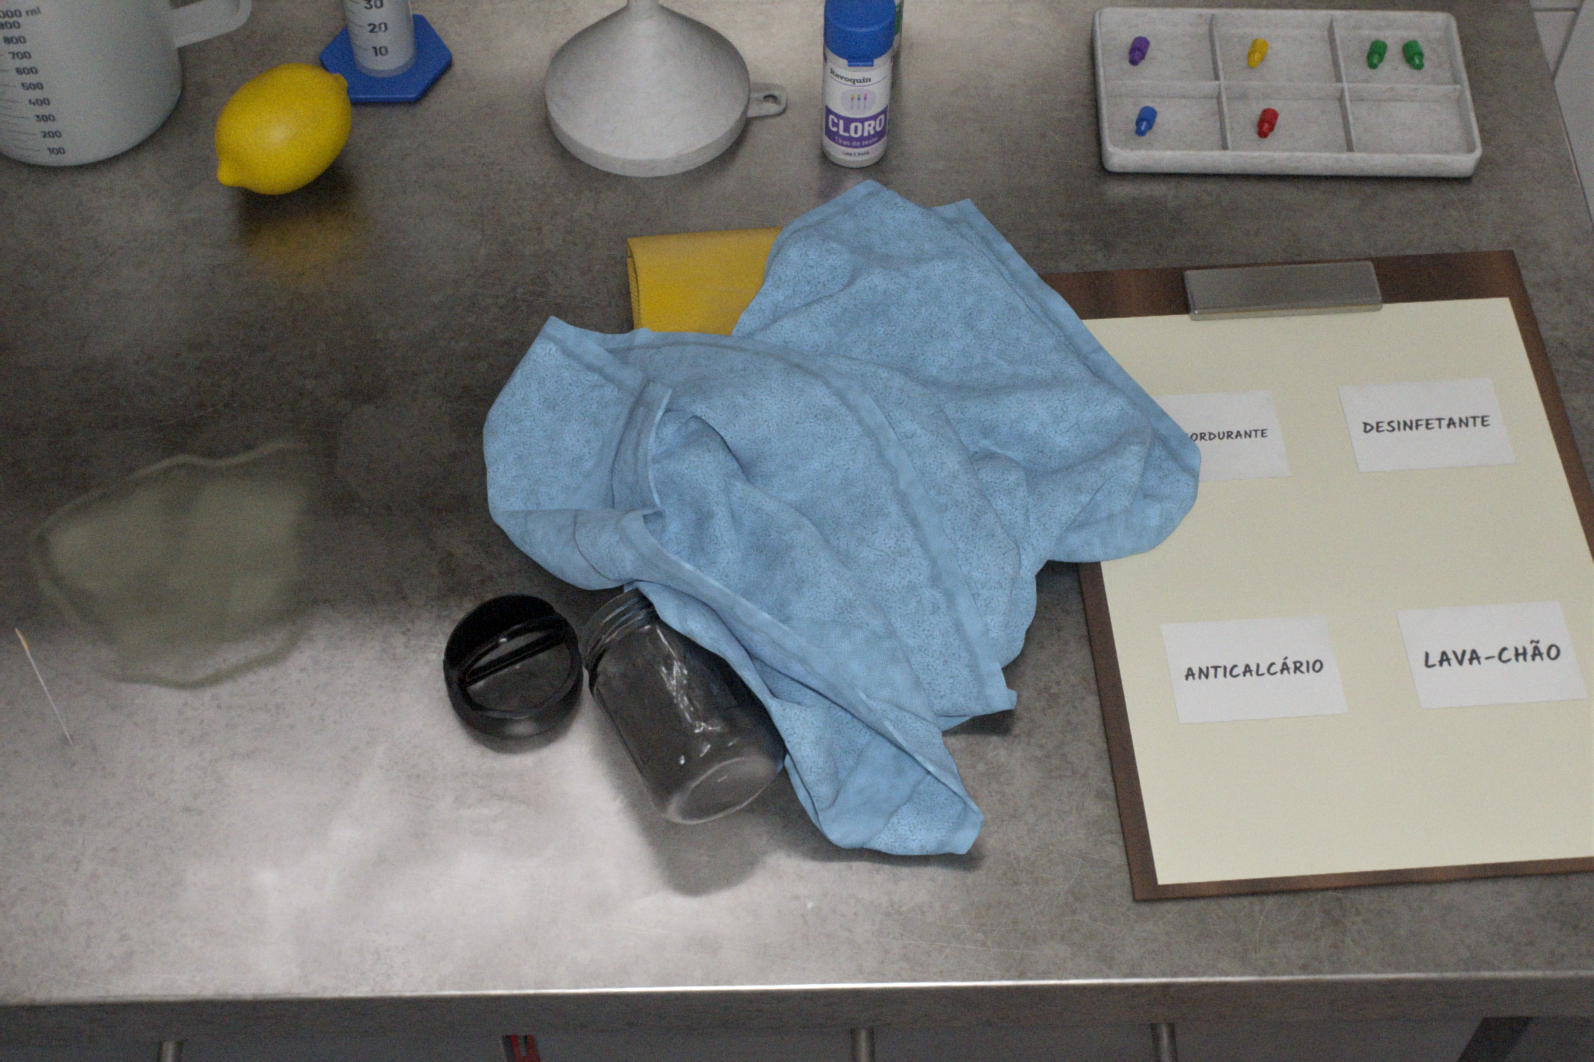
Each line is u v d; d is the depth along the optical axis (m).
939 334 1.068
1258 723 0.976
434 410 1.066
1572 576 1.018
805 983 0.913
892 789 0.955
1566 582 1.016
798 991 0.913
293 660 0.992
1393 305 1.102
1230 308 1.090
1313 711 0.978
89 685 0.984
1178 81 1.168
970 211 1.125
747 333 1.066
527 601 0.974
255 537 1.025
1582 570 1.020
